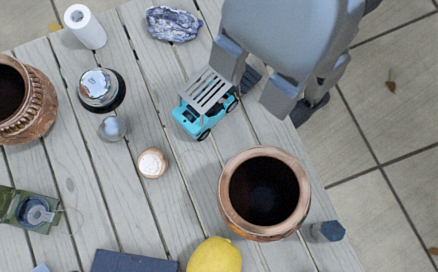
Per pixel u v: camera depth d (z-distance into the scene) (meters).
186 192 0.682
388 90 1.419
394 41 1.456
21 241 0.692
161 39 0.750
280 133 0.688
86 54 0.758
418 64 1.428
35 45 0.773
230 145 0.692
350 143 1.390
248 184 0.665
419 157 1.359
